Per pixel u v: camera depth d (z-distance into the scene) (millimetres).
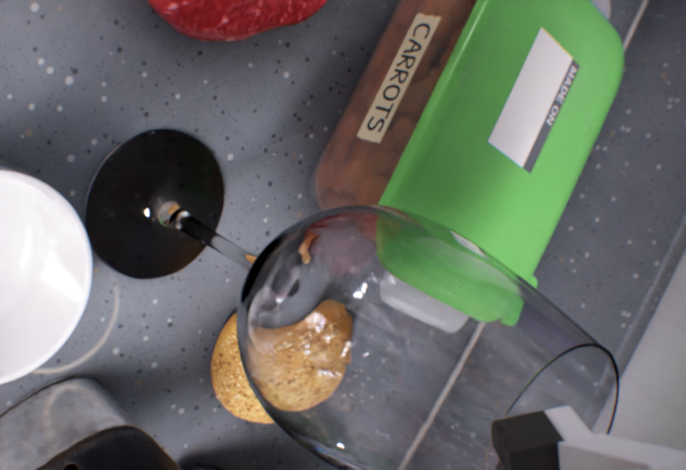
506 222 417
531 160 412
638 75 536
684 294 491
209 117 384
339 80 420
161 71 361
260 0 357
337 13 405
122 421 354
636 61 540
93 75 343
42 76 330
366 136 397
